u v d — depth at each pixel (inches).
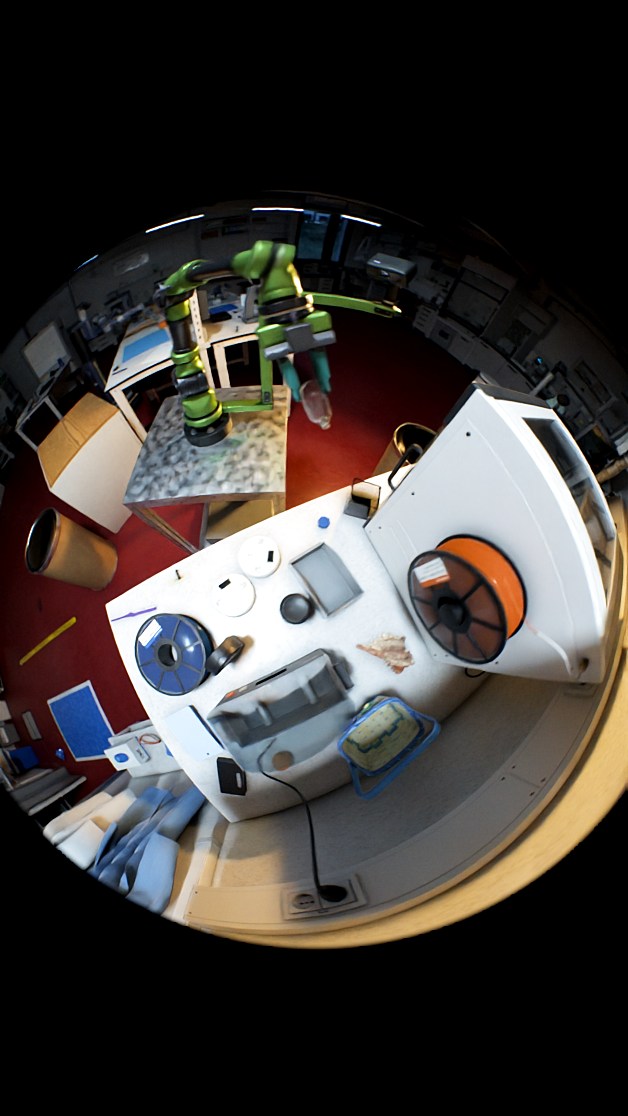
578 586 5.80
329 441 70.59
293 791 17.14
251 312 33.70
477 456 8.80
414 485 14.21
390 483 18.67
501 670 12.35
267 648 20.82
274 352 8.06
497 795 6.33
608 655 4.61
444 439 10.12
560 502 5.72
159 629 17.42
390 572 23.04
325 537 24.12
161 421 25.84
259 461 25.67
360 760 16.56
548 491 6.07
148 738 31.58
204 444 24.94
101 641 46.63
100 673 44.15
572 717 6.74
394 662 19.55
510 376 85.09
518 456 6.75
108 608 19.14
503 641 8.46
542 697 12.93
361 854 7.81
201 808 17.90
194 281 4.83
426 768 15.18
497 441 7.36
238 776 16.23
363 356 90.99
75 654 43.40
